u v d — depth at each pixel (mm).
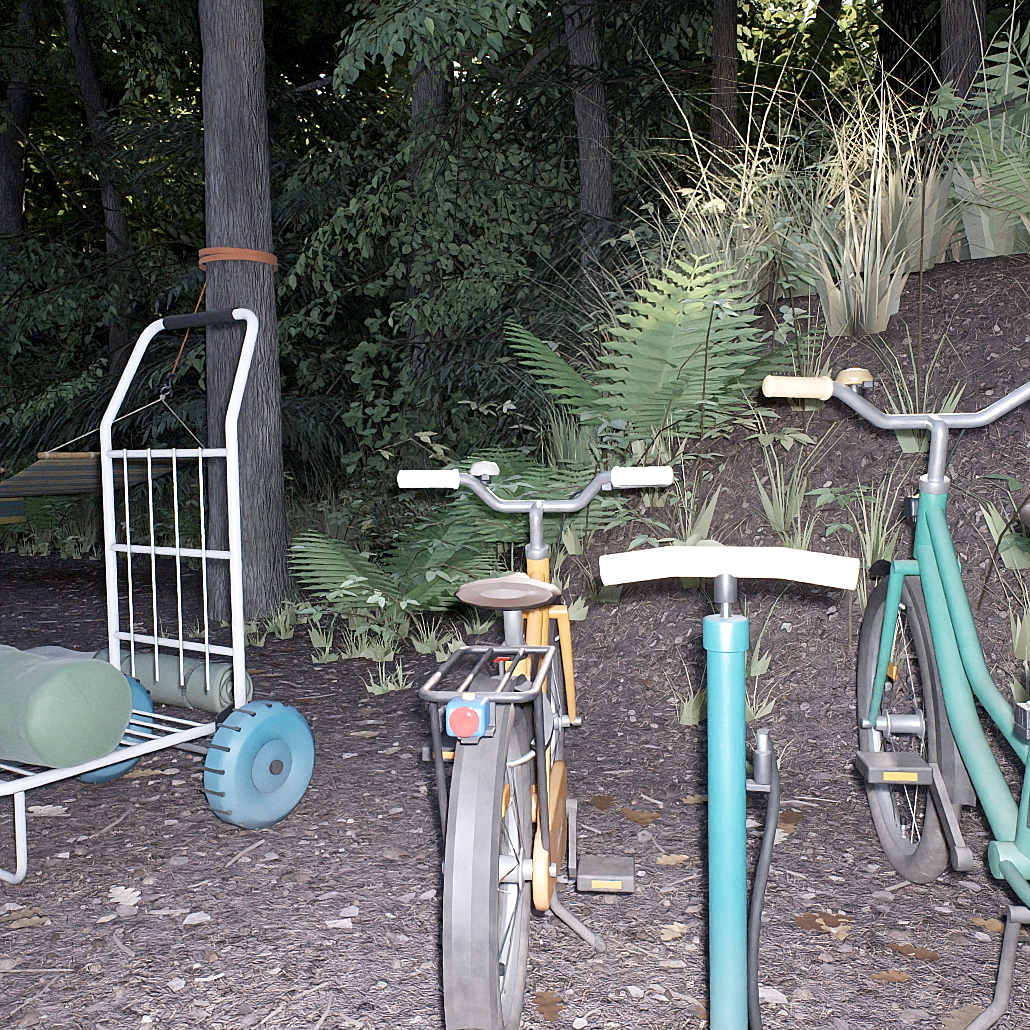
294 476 7866
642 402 3054
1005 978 1124
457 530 4210
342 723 2659
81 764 1704
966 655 1338
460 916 983
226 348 4308
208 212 4340
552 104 5958
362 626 3539
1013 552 2375
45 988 1375
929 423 1485
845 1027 1250
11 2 13408
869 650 1863
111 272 8480
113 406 2160
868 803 2010
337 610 3551
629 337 2828
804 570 906
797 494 2727
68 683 1671
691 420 2907
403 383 6568
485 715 963
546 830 1156
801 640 2505
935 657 1465
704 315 2843
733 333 2870
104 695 1723
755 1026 961
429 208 6952
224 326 4303
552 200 7350
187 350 7440
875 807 1808
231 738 1853
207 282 4356
